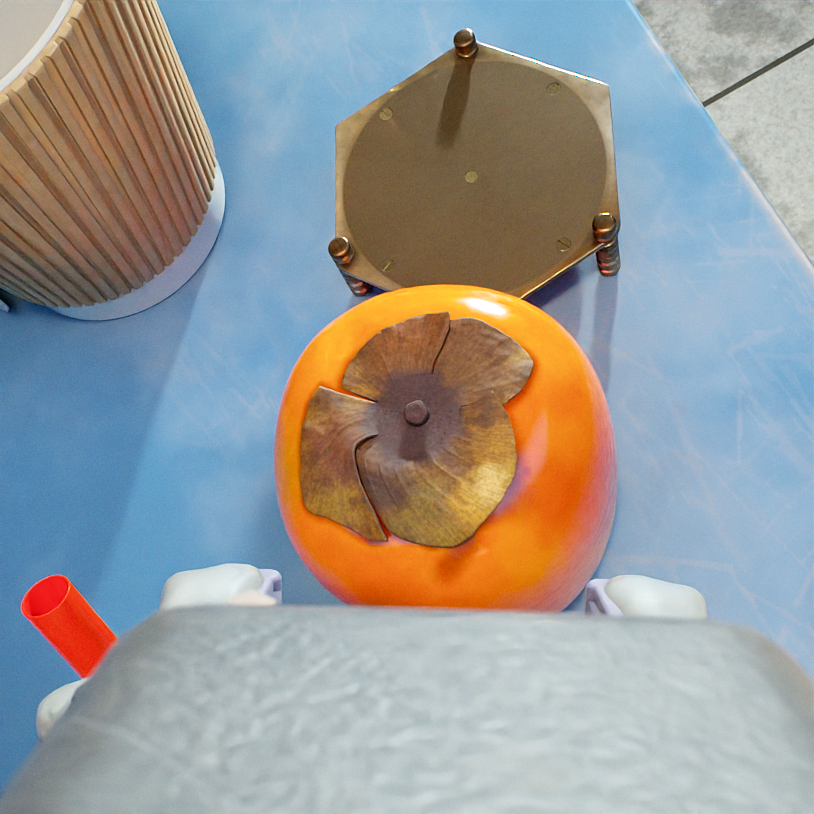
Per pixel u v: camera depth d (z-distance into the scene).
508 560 0.228
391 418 0.234
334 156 0.352
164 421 0.334
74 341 0.350
